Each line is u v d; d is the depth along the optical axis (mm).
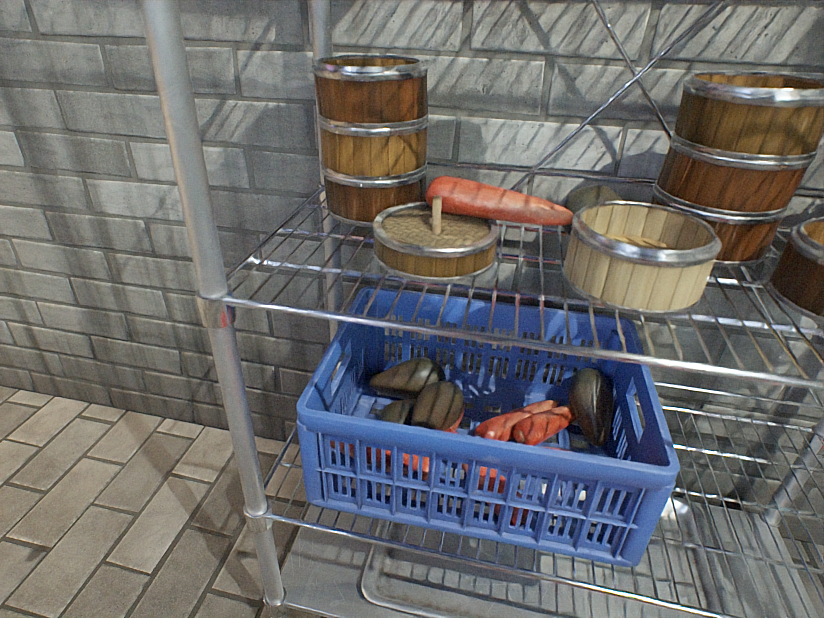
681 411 826
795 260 473
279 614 765
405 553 827
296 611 864
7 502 1035
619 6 621
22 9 794
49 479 1085
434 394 673
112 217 965
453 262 498
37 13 789
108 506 1033
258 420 1164
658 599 563
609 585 787
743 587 790
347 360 742
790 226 651
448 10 665
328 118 580
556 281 827
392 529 859
